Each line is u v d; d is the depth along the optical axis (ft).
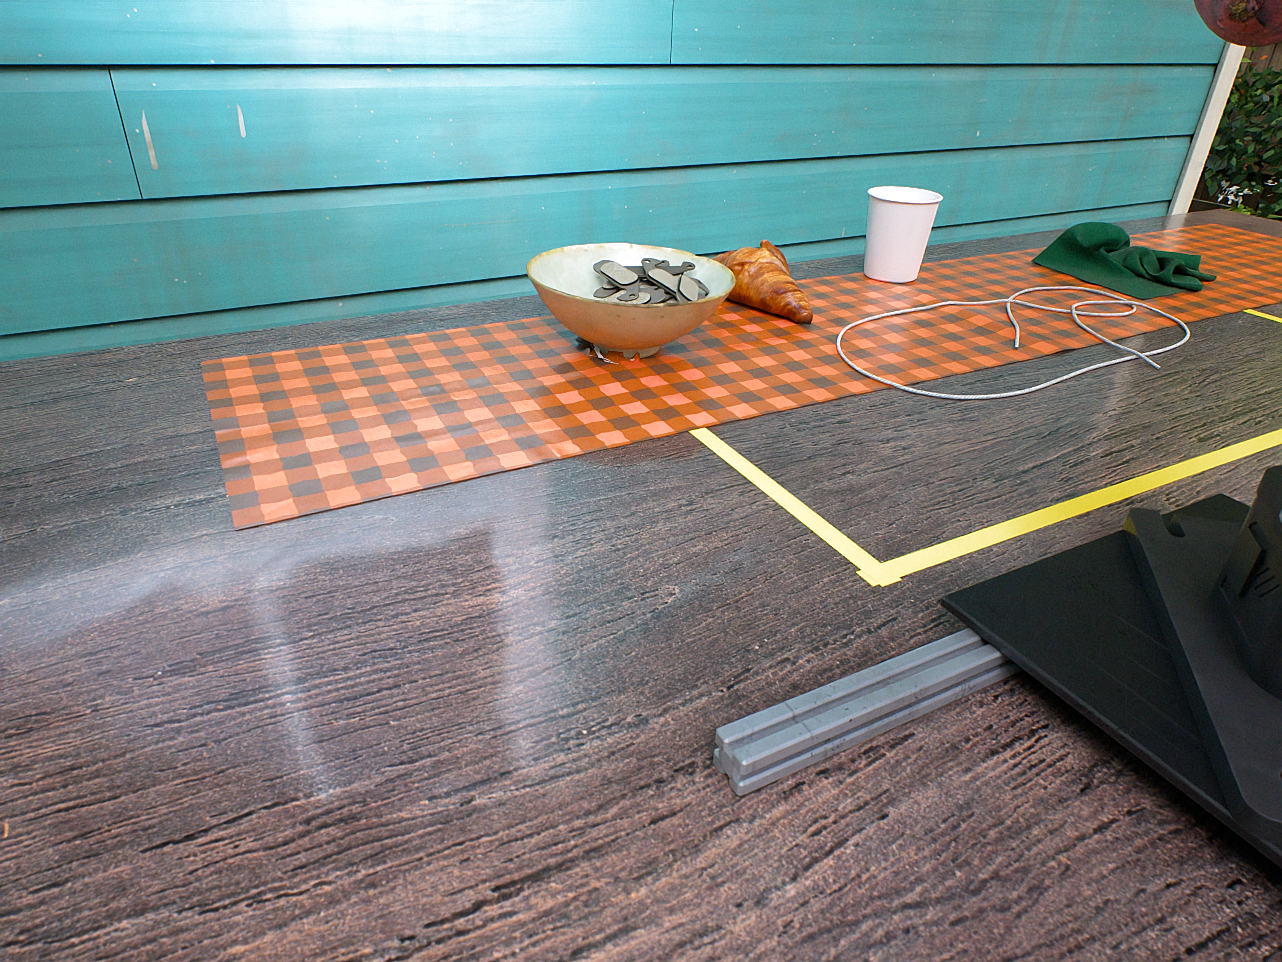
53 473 1.701
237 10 2.583
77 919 0.895
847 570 1.495
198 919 0.899
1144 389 2.267
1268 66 13.750
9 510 1.578
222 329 2.984
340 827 1.004
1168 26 4.583
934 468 1.838
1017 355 2.454
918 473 1.816
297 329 2.462
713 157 3.610
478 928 0.900
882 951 0.892
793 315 2.609
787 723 1.098
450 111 3.014
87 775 1.058
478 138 3.104
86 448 1.796
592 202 3.438
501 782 1.068
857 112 3.861
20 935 0.878
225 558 1.467
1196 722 1.080
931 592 1.446
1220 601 1.227
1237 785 0.954
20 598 1.355
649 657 1.280
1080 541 1.601
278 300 3.029
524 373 2.217
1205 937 0.917
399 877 0.949
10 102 2.428
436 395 2.081
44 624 1.302
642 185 3.511
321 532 1.547
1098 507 1.714
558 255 2.456
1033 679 1.265
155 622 1.315
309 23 2.688
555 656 1.276
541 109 3.165
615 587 1.430
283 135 2.797
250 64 2.681
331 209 2.974
